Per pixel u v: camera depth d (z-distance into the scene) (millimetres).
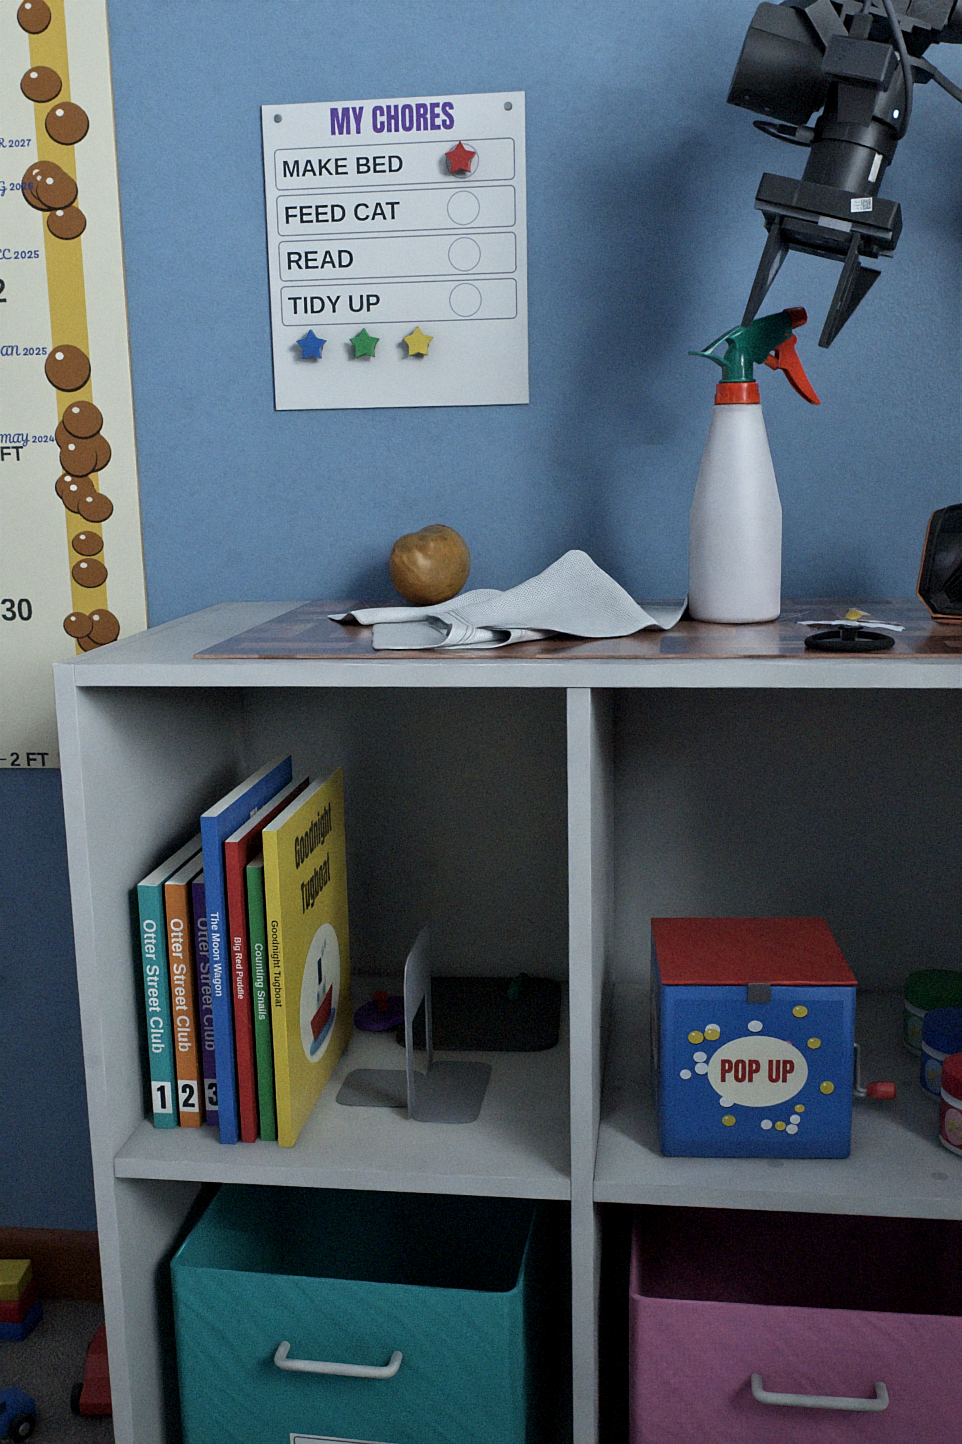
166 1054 1094
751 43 991
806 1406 1025
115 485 1365
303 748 1384
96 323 1337
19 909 1474
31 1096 1515
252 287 1316
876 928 1343
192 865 1115
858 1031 1261
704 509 1096
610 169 1254
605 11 1229
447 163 1267
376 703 1365
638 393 1288
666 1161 1041
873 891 1336
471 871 1385
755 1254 1333
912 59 997
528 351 1291
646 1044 1243
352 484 1340
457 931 1400
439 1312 1075
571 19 1234
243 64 1278
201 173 1302
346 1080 1181
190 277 1322
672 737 1333
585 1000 989
